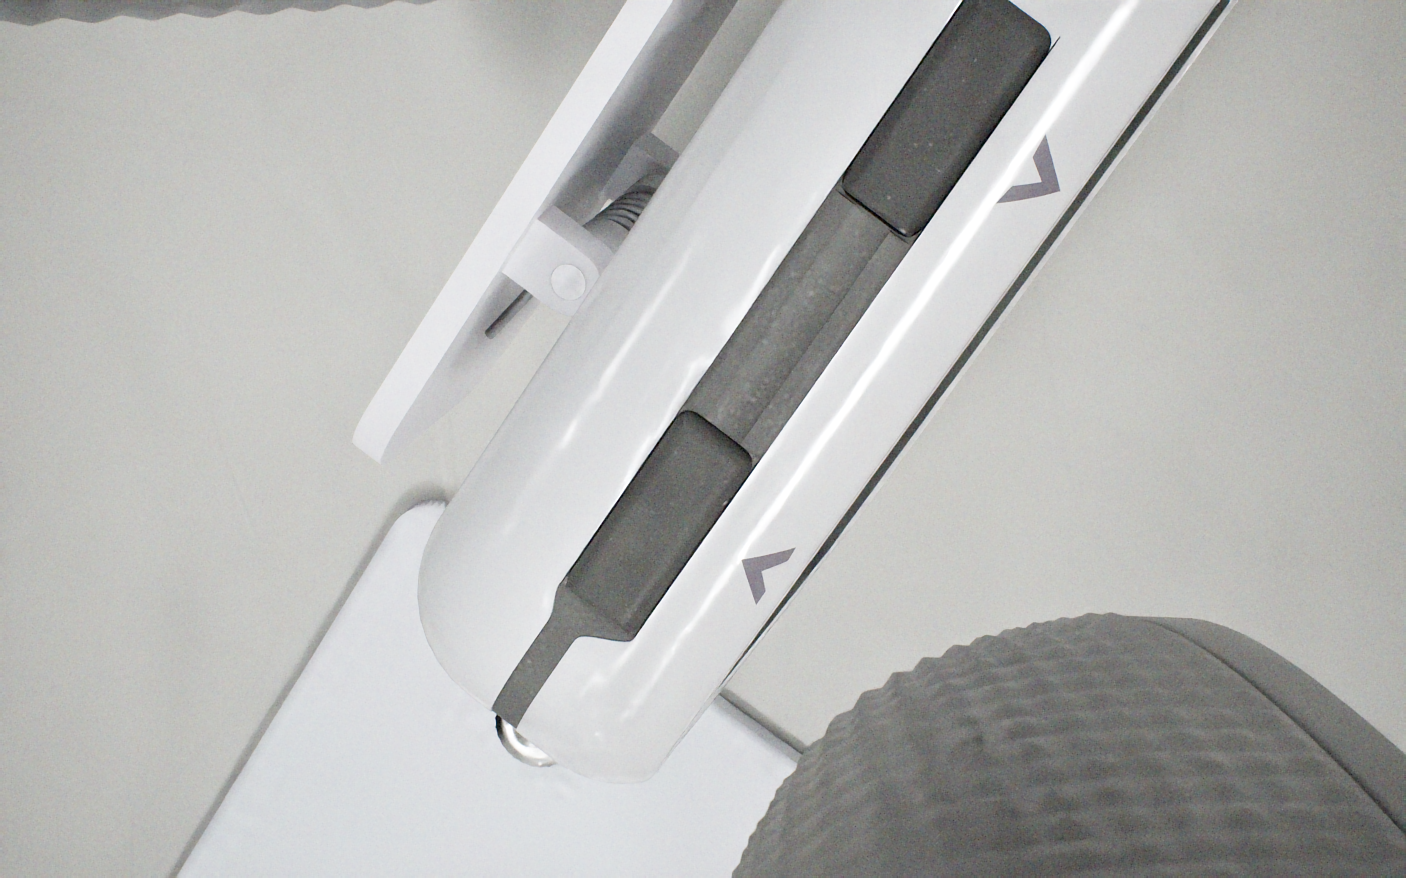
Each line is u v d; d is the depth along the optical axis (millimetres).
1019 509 215
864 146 162
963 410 214
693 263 167
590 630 175
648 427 170
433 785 232
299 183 223
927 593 218
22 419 234
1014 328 211
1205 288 207
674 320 168
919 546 217
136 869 243
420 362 185
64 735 241
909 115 160
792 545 171
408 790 232
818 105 163
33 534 237
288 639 233
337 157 221
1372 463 207
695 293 167
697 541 171
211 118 223
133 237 227
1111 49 158
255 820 237
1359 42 200
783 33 165
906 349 165
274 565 232
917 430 197
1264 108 202
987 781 65
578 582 173
